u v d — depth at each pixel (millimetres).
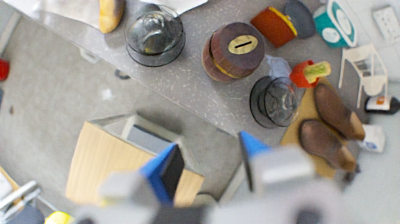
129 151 437
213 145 1306
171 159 72
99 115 1097
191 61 332
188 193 482
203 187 1308
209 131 1293
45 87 959
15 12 662
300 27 382
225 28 226
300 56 396
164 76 321
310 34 366
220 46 225
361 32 399
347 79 458
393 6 193
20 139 892
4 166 806
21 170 889
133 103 1154
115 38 293
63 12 251
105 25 260
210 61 260
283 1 379
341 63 447
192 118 1258
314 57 410
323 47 420
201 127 1277
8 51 776
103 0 241
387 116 425
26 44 853
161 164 65
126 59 302
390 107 361
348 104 464
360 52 368
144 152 448
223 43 226
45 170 977
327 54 425
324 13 340
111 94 1111
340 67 445
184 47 327
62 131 1022
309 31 373
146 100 1175
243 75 258
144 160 448
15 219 469
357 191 435
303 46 398
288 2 346
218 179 1333
